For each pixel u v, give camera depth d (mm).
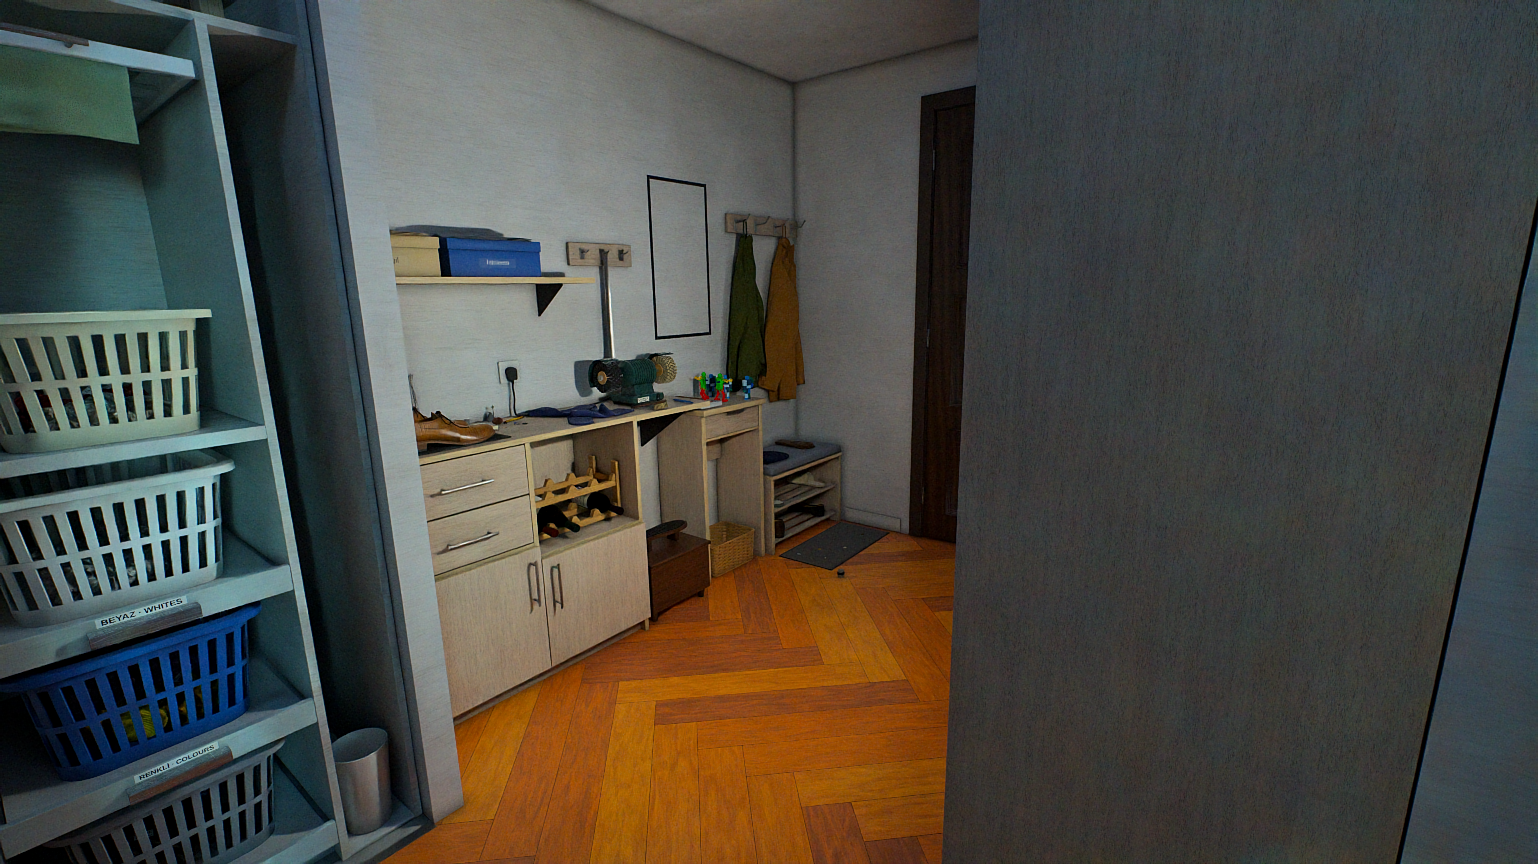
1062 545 862
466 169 2310
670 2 2605
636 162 2879
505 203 2436
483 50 2308
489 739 2047
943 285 3328
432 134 2208
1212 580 764
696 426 2976
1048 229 807
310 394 1678
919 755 1941
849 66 3391
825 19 2797
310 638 1499
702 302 3295
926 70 3193
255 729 1428
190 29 1249
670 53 2956
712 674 2375
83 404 1198
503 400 2520
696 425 2975
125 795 1271
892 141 3360
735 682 2323
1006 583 919
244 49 1388
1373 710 693
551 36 2501
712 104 3193
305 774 1690
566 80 2571
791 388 3693
